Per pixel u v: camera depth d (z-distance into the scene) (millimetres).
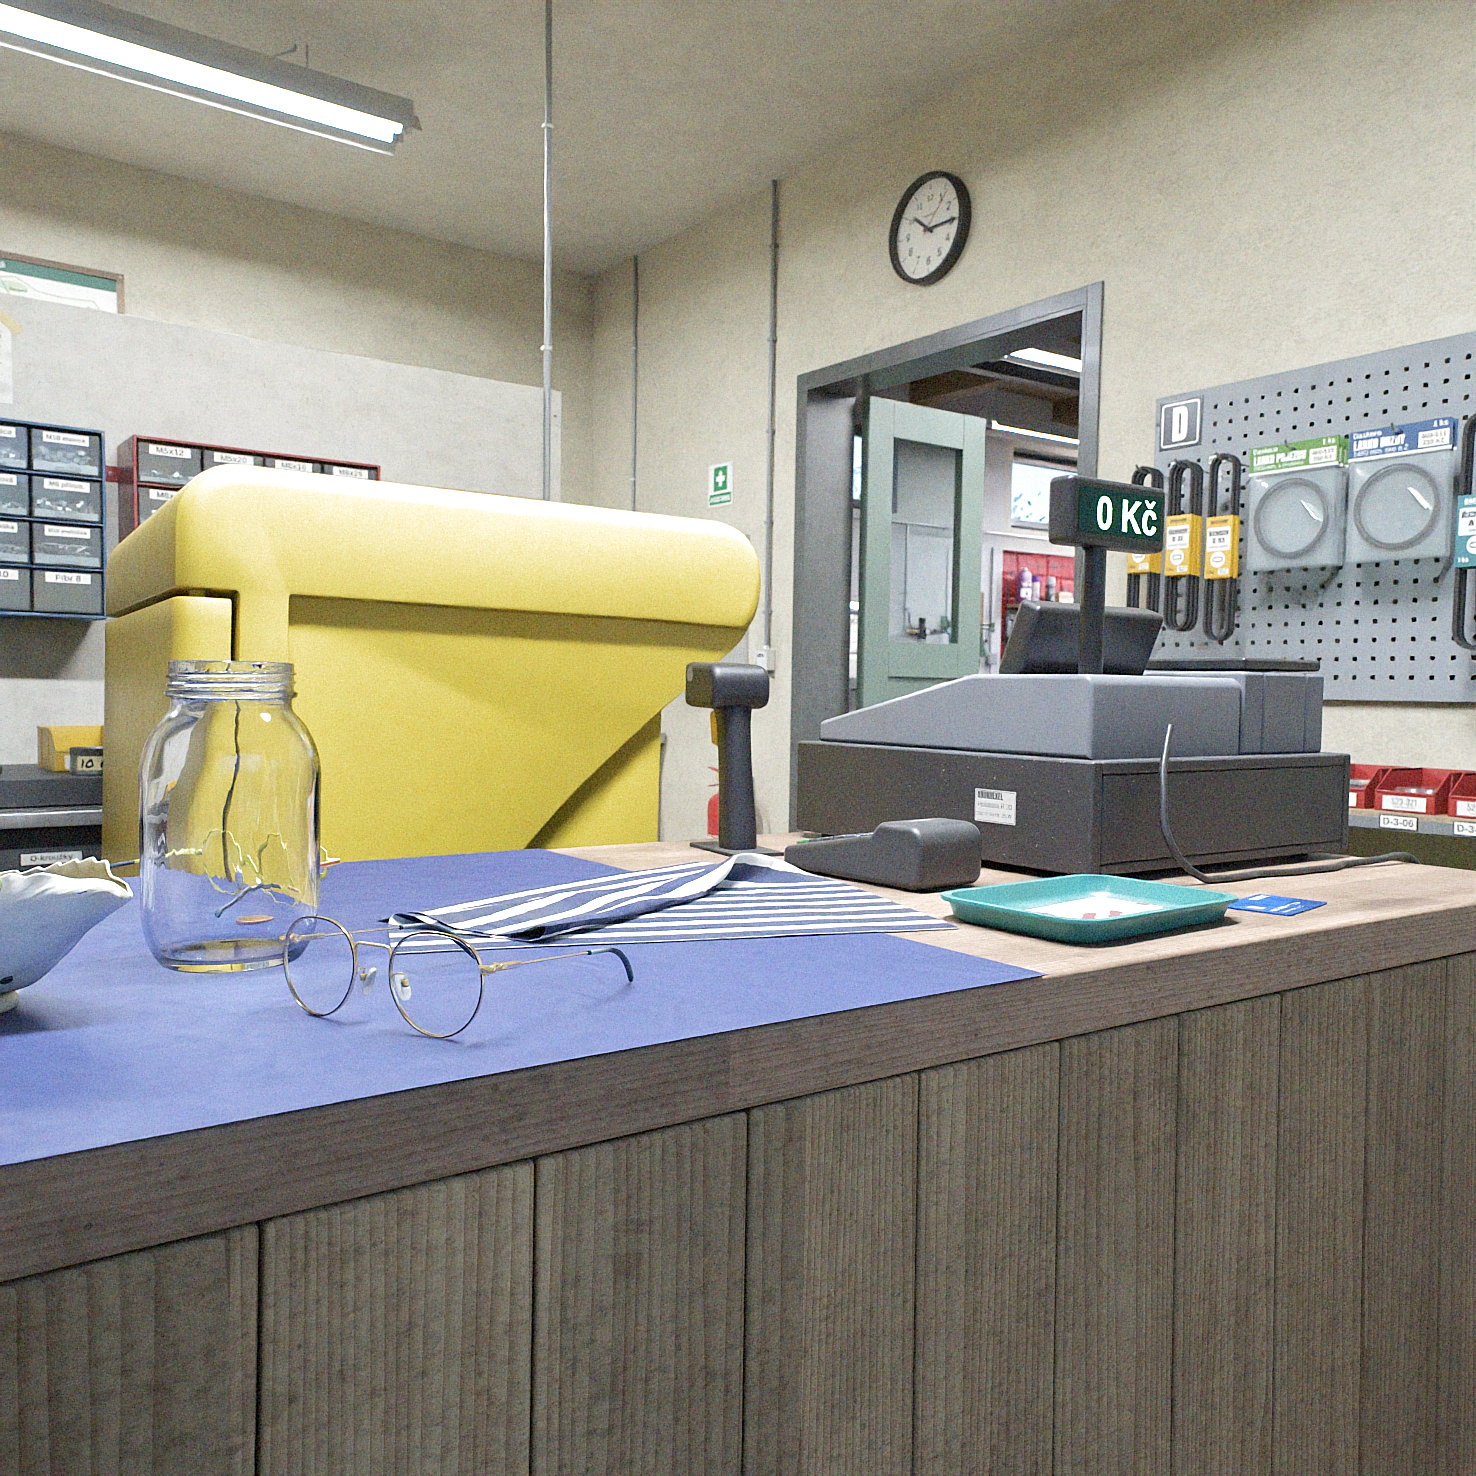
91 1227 458
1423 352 2517
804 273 4101
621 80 3538
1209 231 2917
